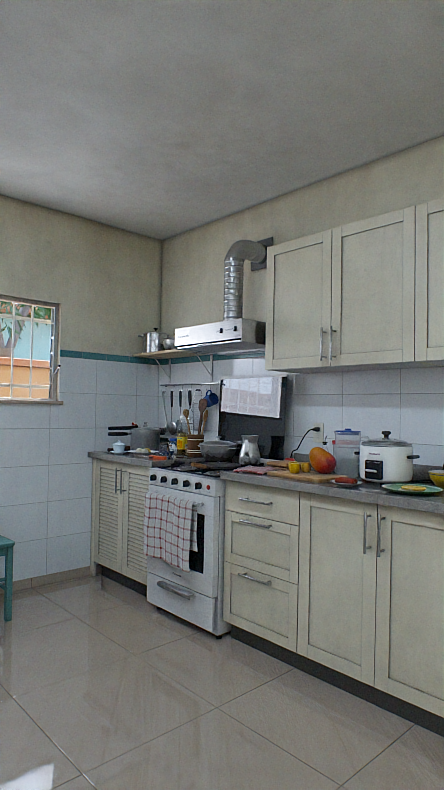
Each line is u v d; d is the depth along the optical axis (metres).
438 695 1.887
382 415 2.731
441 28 1.816
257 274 3.443
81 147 2.731
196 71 2.093
